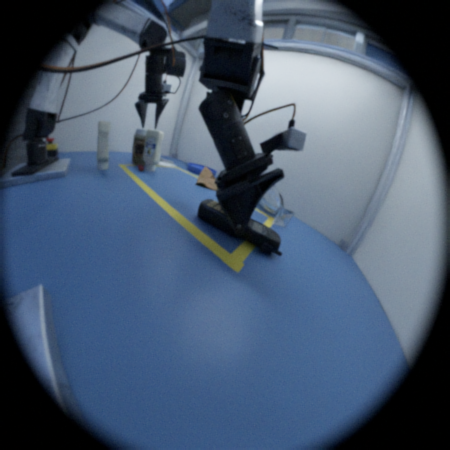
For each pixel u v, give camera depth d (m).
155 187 0.317
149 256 0.137
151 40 0.153
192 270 0.144
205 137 0.792
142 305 0.090
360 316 0.136
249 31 0.067
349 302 0.164
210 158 0.808
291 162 0.545
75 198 0.156
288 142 0.141
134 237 0.151
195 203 0.311
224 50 0.095
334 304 0.154
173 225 0.205
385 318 0.132
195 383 0.057
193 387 0.054
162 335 0.077
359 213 0.401
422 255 0.094
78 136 0.396
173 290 0.115
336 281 0.215
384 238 0.253
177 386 0.052
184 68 0.244
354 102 0.292
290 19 0.332
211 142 0.775
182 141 0.921
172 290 0.114
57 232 0.093
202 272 0.147
